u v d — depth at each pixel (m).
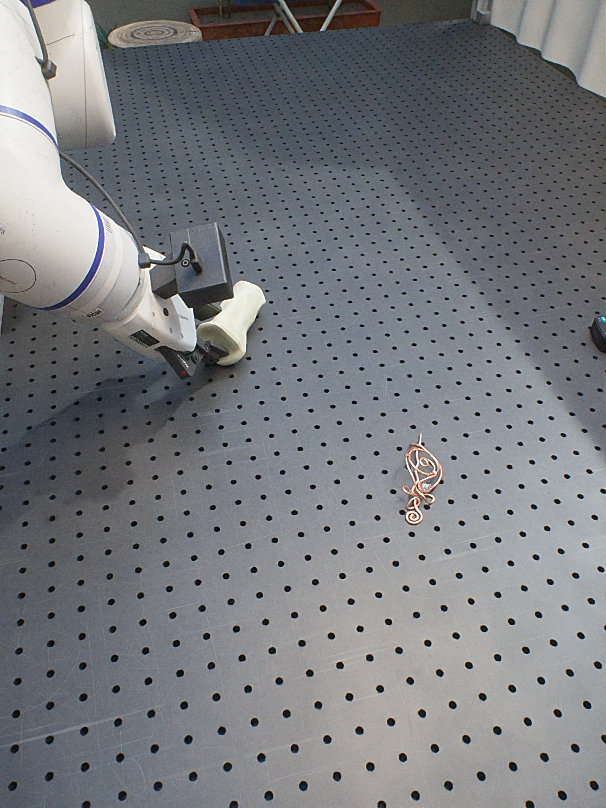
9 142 0.472
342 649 0.532
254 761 0.474
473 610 0.555
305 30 3.130
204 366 0.770
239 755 0.477
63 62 0.707
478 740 0.484
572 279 0.887
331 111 1.279
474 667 0.521
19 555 0.593
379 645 0.534
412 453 0.675
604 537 0.604
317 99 1.321
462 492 0.641
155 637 0.539
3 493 0.641
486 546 0.598
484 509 0.627
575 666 0.521
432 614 0.552
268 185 1.073
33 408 0.722
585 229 0.976
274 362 0.773
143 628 0.545
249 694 0.507
